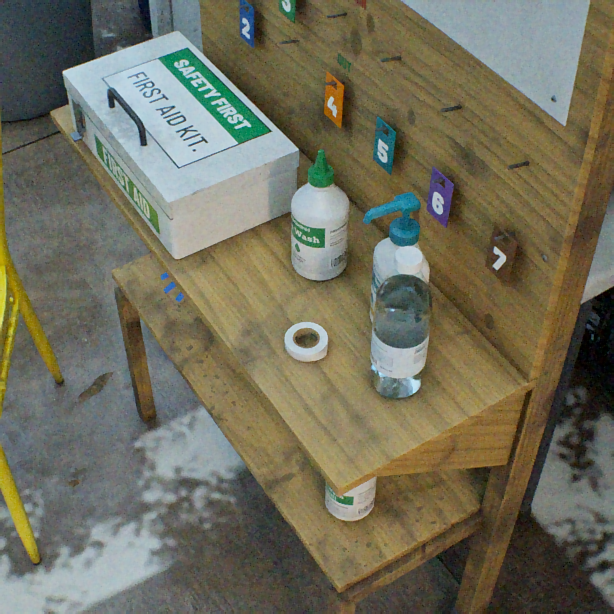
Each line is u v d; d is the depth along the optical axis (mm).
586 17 894
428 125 1199
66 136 1567
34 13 2569
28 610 1845
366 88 1286
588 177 1012
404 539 1478
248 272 1361
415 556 1479
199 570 1906
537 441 1372
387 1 1163
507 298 1202
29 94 2748
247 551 1934
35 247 2479
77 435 2112
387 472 1204
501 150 1095
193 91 1452
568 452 2073
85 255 2459
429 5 1094
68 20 2672
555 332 1190
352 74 1301
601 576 1883
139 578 1893
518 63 1006
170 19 1756
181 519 1980
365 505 1476
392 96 1241
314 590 1878
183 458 2074
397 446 1177
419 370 1192
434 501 1520
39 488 2026
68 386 2197
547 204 1063
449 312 1312
